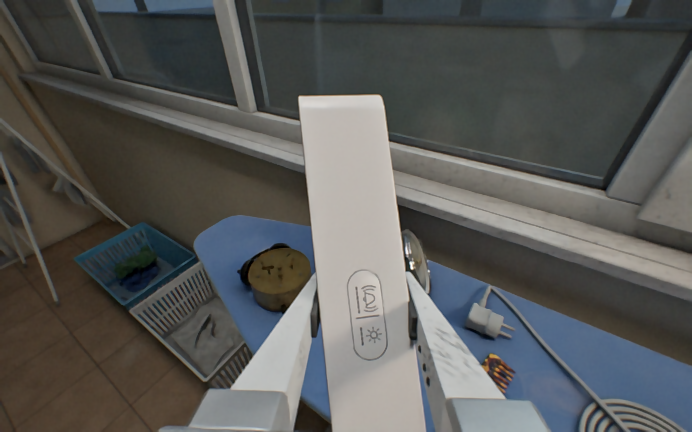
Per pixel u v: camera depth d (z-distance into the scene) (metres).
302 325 0.096
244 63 0.749
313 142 0.115
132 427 1.159
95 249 1.617
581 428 0.365
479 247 0.574
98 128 1.431
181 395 1.246
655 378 0.413
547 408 0.388
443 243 0.618
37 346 1.440
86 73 1.308
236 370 1.197
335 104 0.117
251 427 0.060
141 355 1.389
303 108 0.116
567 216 0.502
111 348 1.421
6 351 1.425
